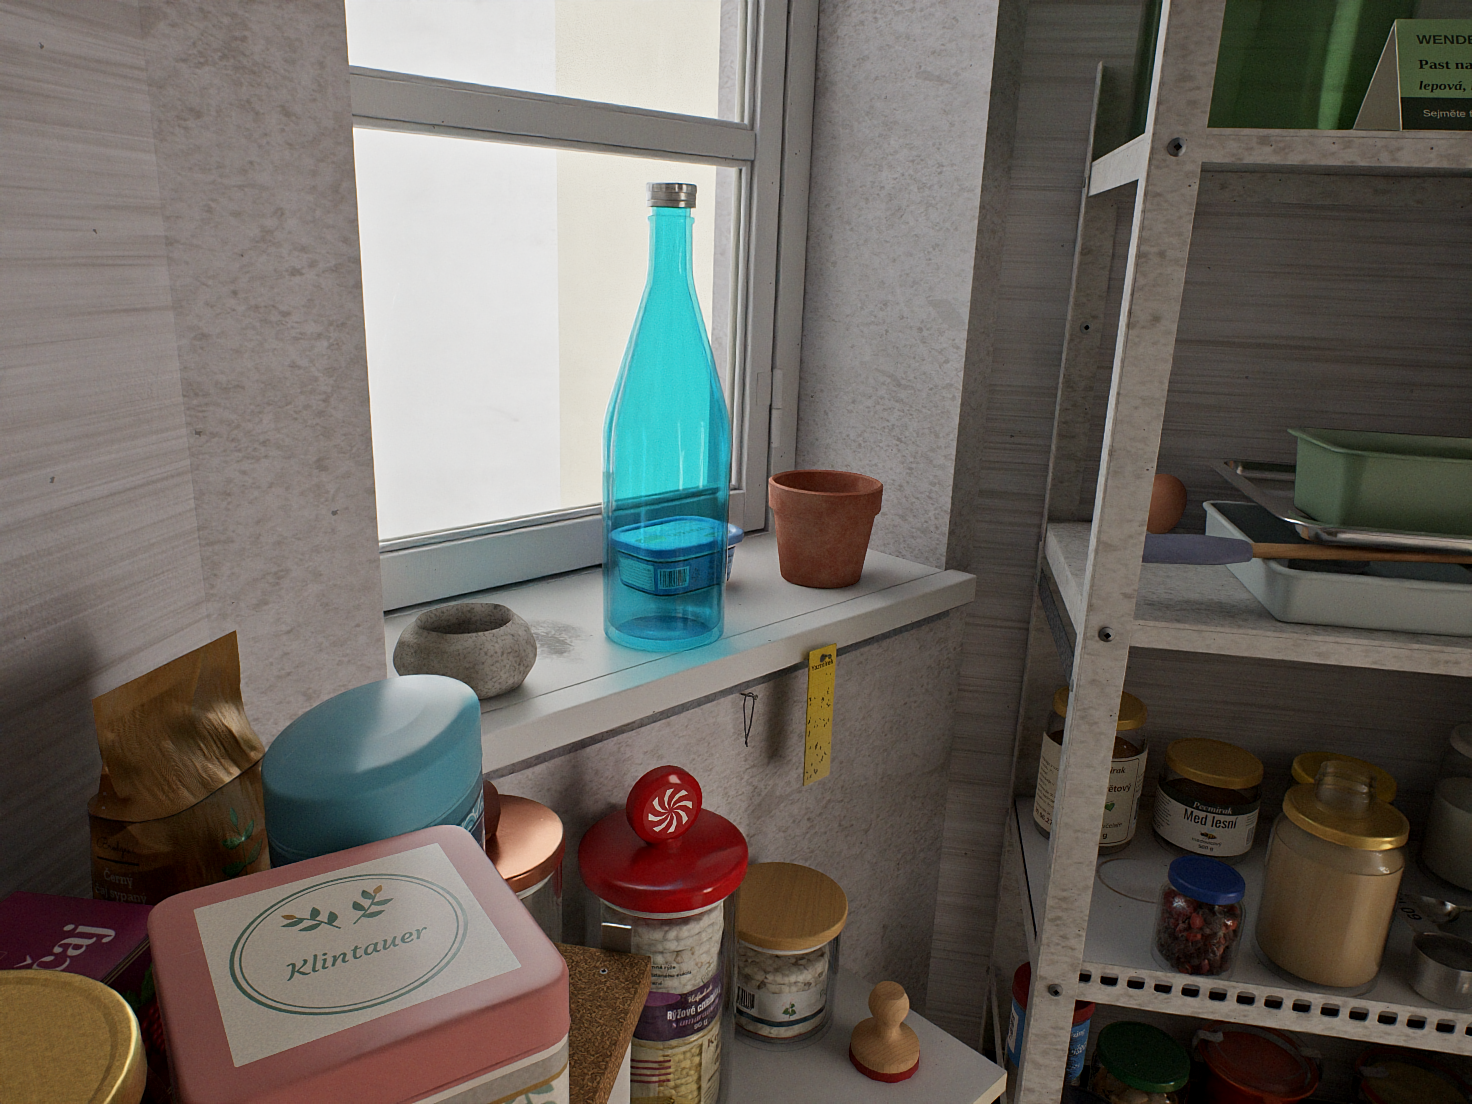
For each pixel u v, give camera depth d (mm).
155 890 408
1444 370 931
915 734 1052
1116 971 817
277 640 572
